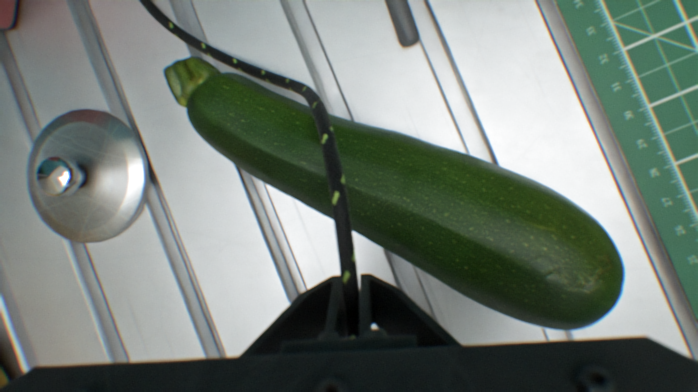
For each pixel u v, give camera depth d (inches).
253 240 9.81
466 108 9.45
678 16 8.20
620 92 8.39
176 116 10.06
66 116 10.28
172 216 10.13
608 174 8.57
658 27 8.26
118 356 10.67
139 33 10.17
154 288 10.24
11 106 10.78
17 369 10.91
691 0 8.15
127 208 10.04
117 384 3.17
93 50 10.54
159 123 10.13
